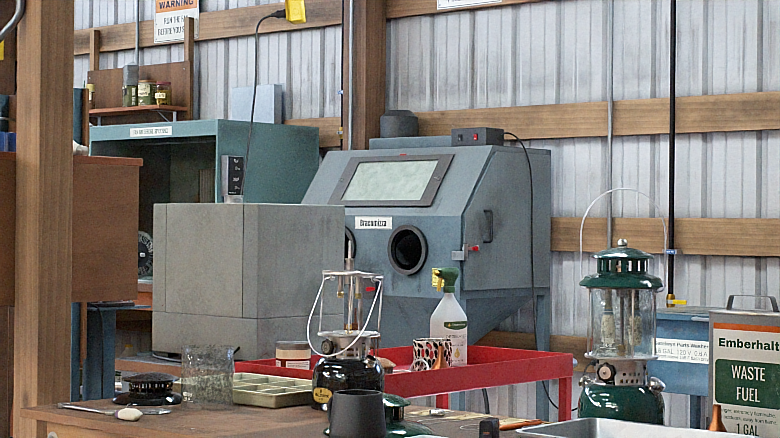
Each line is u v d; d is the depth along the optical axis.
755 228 5.278
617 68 5.725
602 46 5.777
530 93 6.013
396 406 2.575
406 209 5.627
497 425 2.519
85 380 4.460
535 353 3.814
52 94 3.105
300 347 3.414
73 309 4.176
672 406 5.545
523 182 5.704
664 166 5.578
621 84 5.713
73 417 2.816
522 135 5.987
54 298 3.111
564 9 5.921
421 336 5.718
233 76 7.238
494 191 5.560
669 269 5.463
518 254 5.681
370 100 6.421
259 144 6.411
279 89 6.934
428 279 5.526
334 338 2.959
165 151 7.166
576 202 5.850
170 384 3.089
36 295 3.083
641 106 5.606
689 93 5.512
